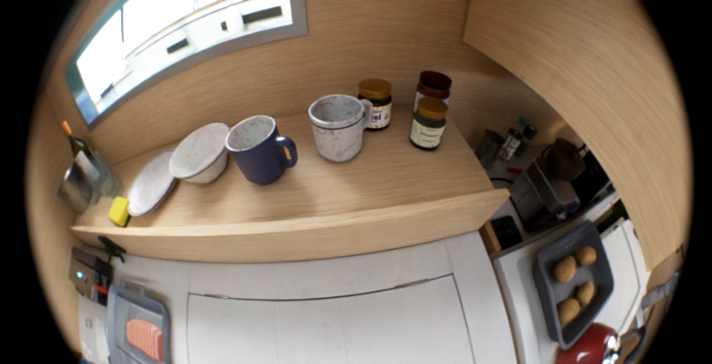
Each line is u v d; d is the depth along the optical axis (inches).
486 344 8.96
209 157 13.95
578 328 6.62
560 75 5.88
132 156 15.40
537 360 6.92
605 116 3.88
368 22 12.00
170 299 10.08
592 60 3.60
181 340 8.19
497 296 11.00
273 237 9.92
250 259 12.47
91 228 7.66
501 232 15.90
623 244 10.51
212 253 11.22
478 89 17.44
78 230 6.86
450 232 13.44
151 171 12.90
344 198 11.85
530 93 17.79
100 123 9.83
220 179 12.82
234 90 14.24
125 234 8.30
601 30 2.26
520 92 17.72
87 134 9.26
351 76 15.47
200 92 13.34
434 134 12.87
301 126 16.19
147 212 10.05
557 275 10.56
